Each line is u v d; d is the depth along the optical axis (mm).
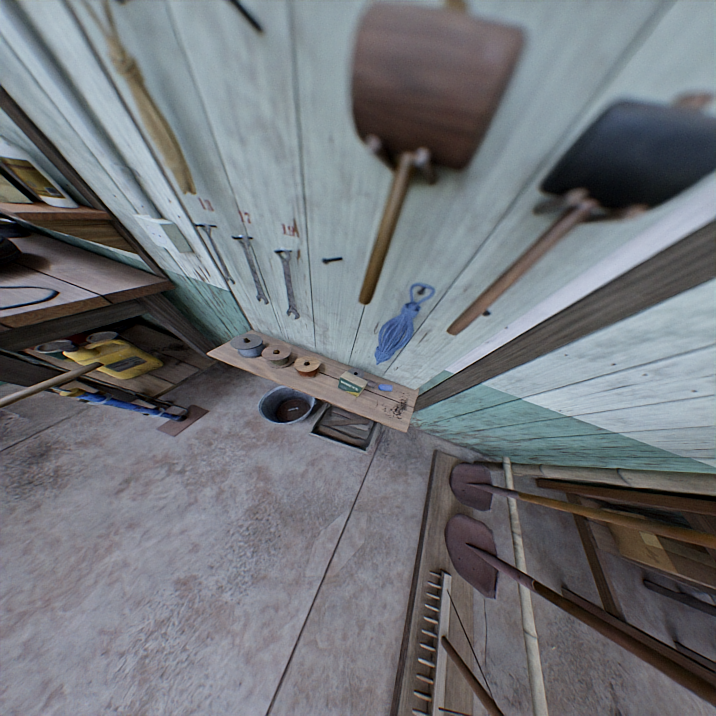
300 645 605
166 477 831
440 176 224
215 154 286
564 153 166
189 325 888
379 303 421
